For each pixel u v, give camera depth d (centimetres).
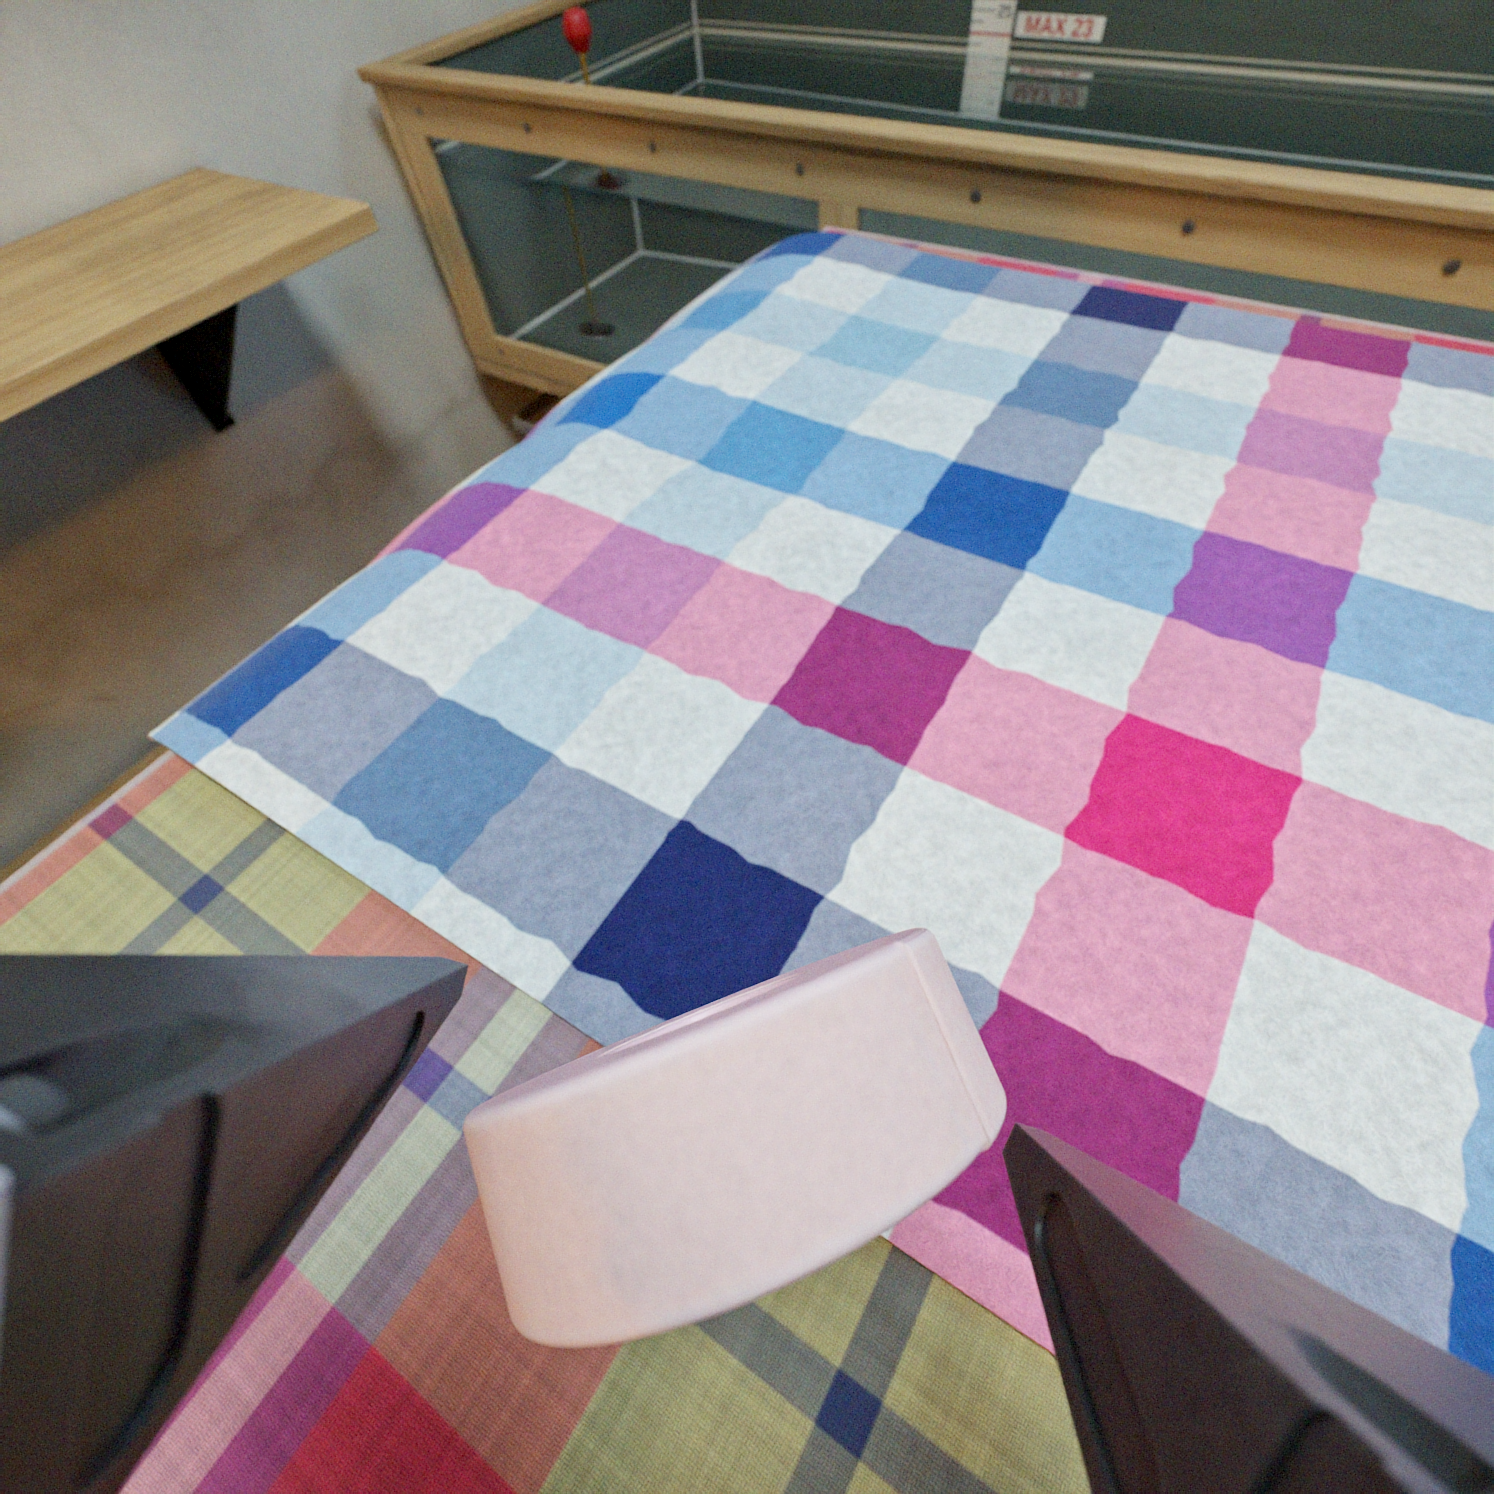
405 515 103.6
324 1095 6.5
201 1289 5.4
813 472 35.5
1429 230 43.3
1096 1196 7.9
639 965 22.2
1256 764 24.2
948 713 26.5
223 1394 17.2
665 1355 17.1
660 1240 7.1
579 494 34.7
